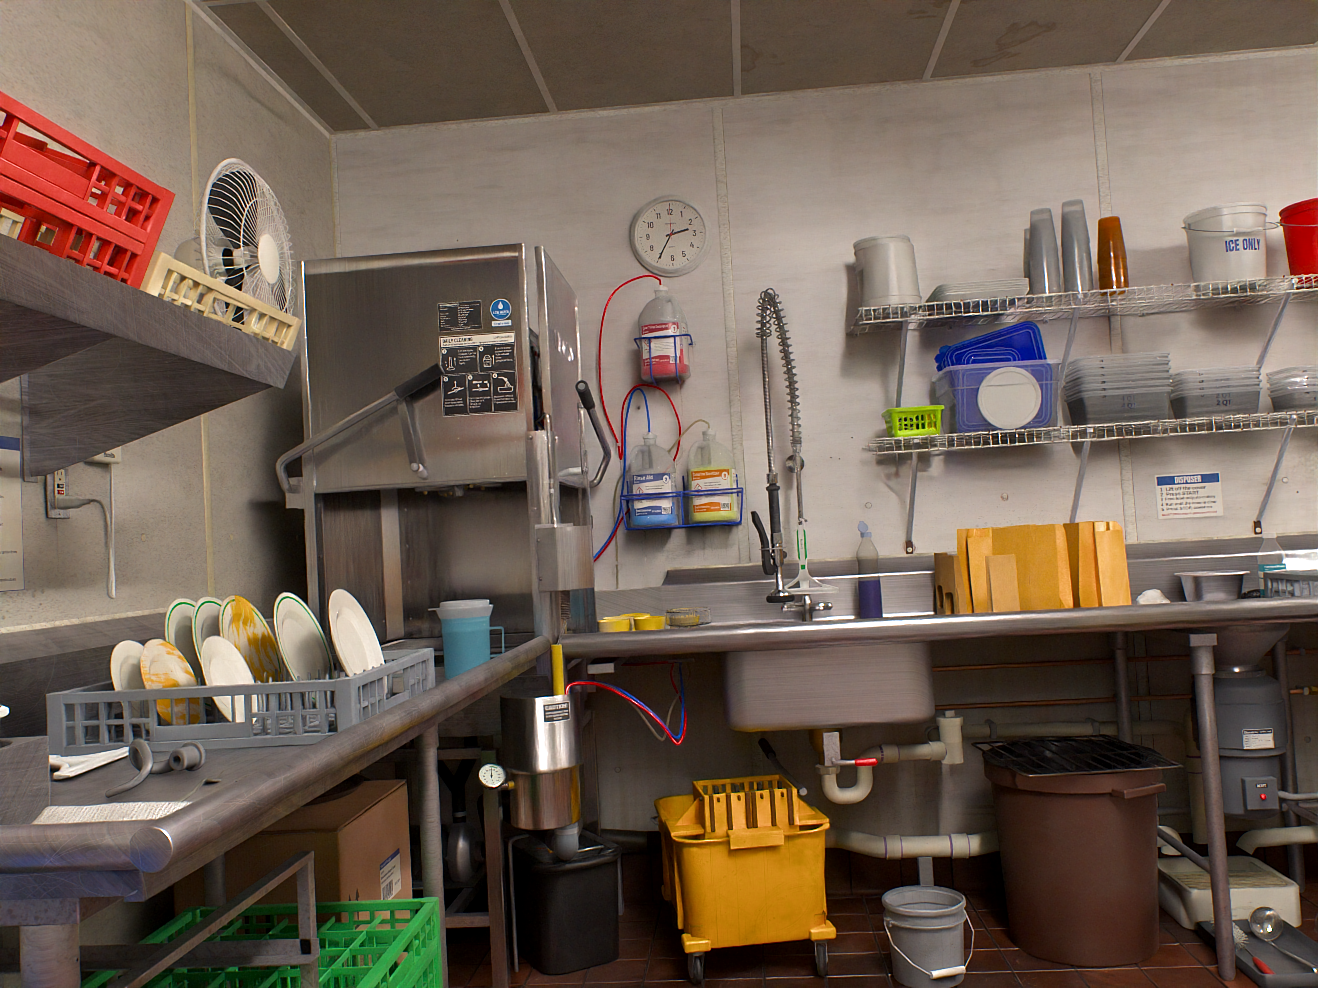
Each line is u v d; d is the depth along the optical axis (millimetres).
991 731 3520
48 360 1575
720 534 3699
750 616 3615
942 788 3606
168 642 1987
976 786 3598
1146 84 3648
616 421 3744
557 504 2922
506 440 2916
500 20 3111
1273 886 3124
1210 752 2799
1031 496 3622
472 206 3816
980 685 3610
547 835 2923
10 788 1269
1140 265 3625
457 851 3130
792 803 2977
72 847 992
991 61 3582
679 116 3770
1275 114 3610
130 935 2362
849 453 3676
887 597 3581
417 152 3840
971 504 3637
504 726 2803
